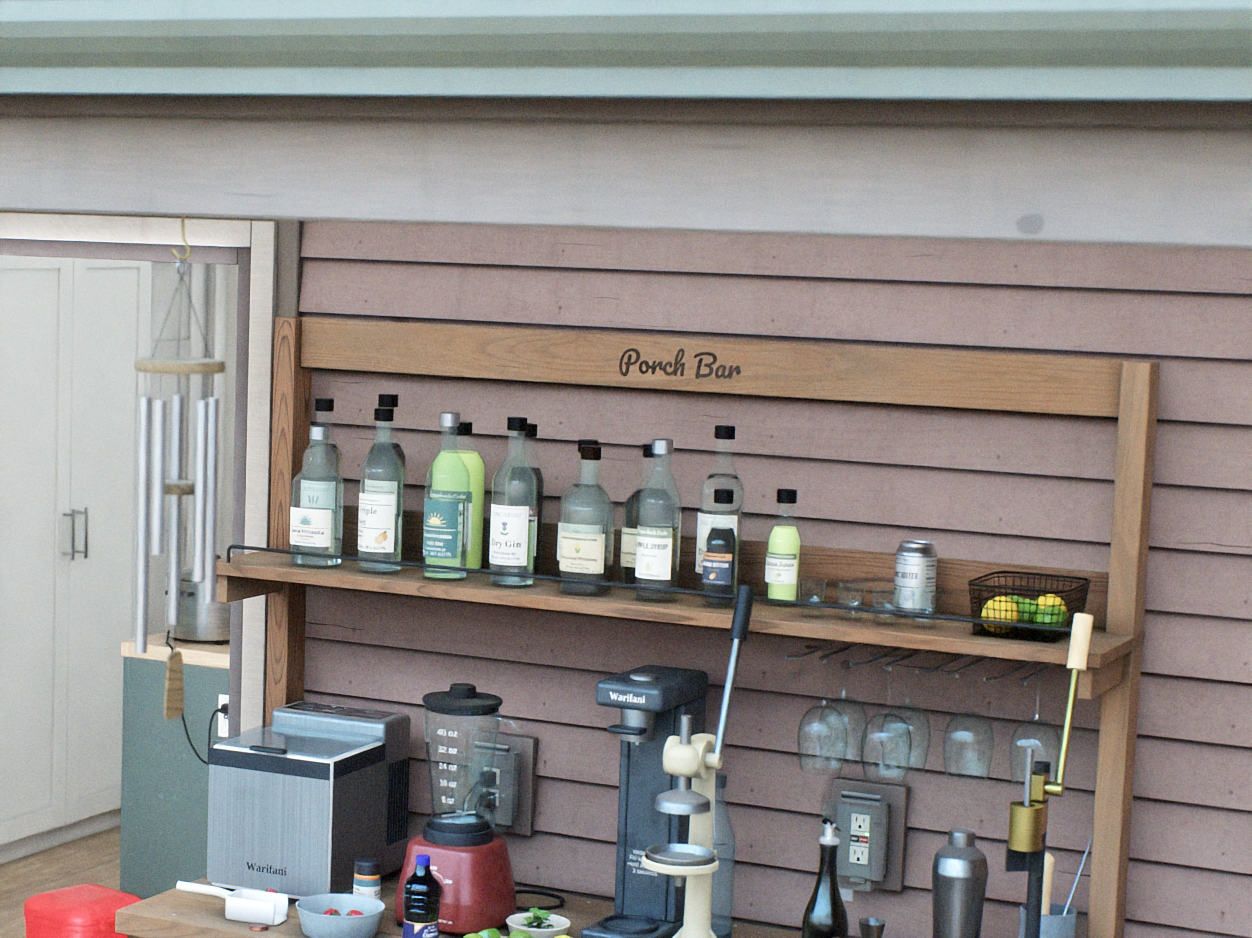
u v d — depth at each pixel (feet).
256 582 16.422
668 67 9.897
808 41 9.548
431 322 16.465
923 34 9.329
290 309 16.859
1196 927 14.514
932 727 15.157
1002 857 15.032
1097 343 14.480
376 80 10.494
